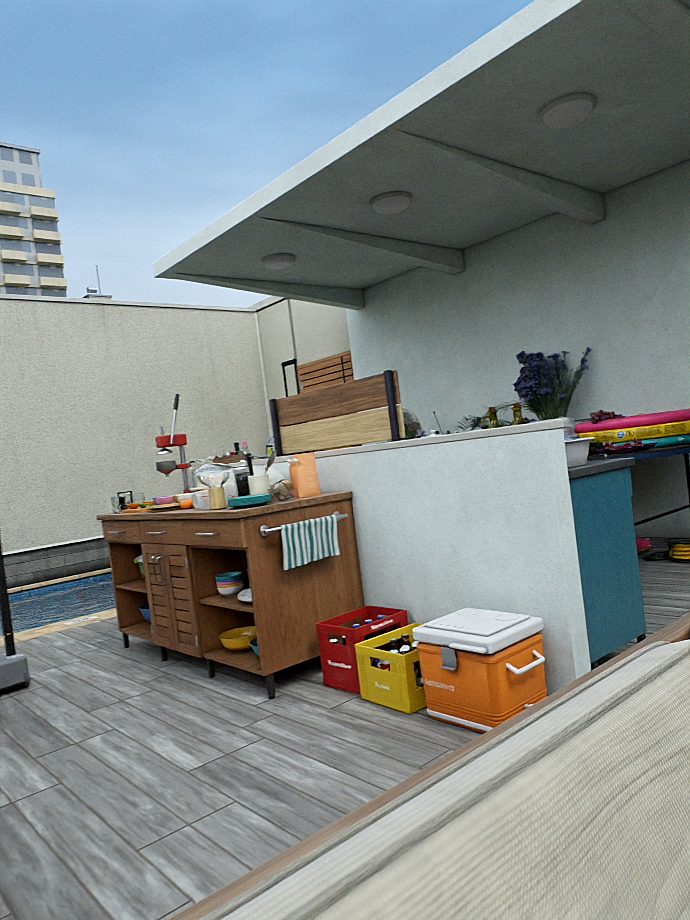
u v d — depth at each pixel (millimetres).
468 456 2556
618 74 3523
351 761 2095
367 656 2558
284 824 1780
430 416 6949
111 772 2231
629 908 307
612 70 3475
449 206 5194
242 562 3263
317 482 3120
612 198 5281
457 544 2644
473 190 4920
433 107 3629
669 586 3739
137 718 2704
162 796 2020
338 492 3108
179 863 1661
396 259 6001
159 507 3307
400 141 3960
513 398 6165
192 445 8338
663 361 5118
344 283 7146
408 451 2791
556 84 3547
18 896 1607
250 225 5072
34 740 2603
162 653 3487
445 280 6614
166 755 2312
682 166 4871
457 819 293
